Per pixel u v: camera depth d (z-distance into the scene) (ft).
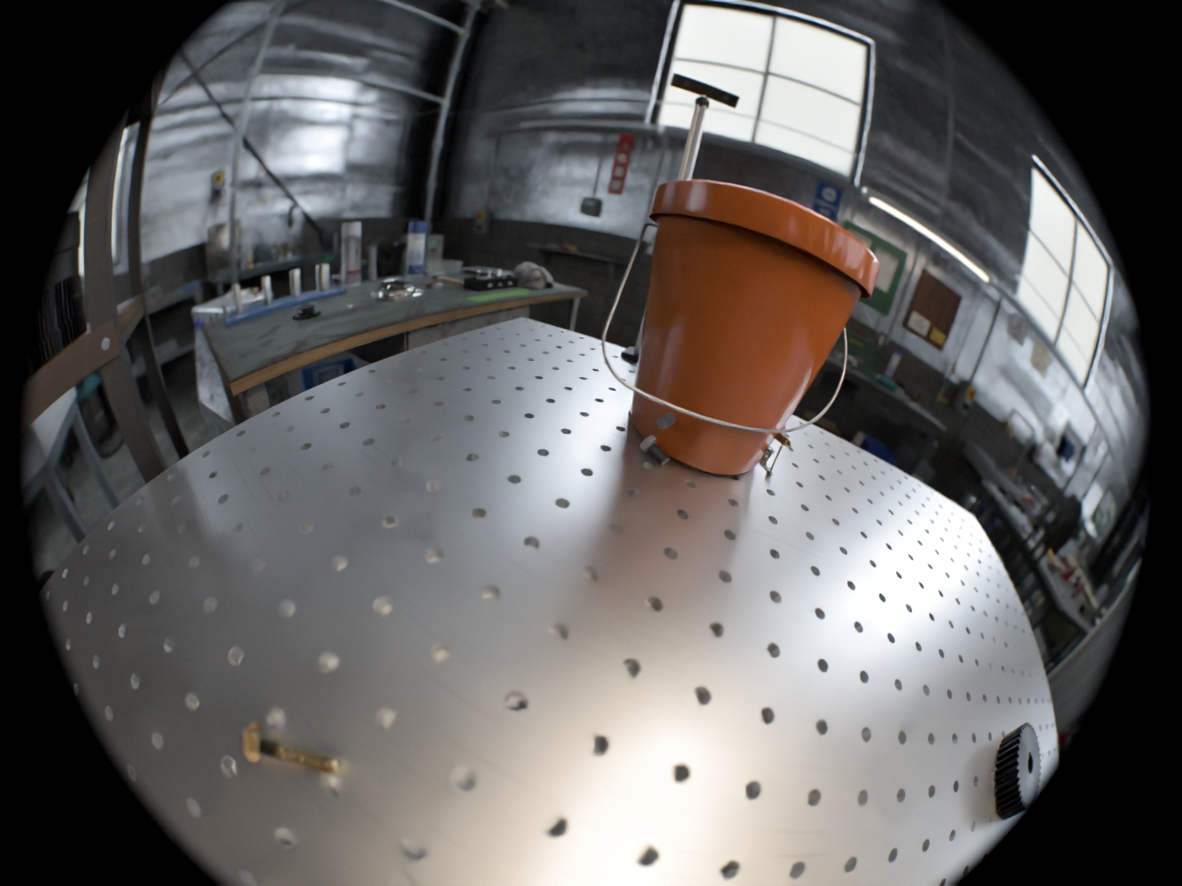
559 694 0.491
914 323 5.690
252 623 0.387
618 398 1.535
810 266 0.648
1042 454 3.780
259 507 0.605
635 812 0.321
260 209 5.040
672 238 0.854
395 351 2.130
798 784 0.336
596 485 0.993
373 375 1.289
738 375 0.895
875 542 0.994
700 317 0.872
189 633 0.278
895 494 1.377
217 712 0.208
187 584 0.349
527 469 0.991
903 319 5.874
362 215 8.557
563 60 5.959
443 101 5.784
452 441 1.026
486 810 0.293
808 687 0.524
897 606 0.725
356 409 1.057
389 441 0.956
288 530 0.593
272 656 0.362
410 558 0.652
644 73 5.557
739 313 0.796
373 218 9.036
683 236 0.810
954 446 6.154
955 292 4.560
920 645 0.586
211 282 4.685
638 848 0.264
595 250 9.098
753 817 0.295
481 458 0.988
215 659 0.282
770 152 5.550
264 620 0.407
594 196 8.250
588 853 0.254
